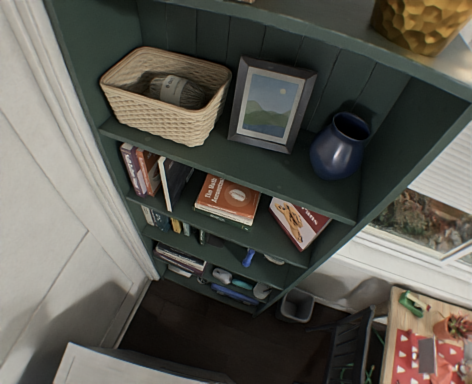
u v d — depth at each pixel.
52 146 0.642
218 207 0.866
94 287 1.128
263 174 0.624
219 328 1.712
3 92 0.455
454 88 0.275
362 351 0.941
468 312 1.162
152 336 1.631
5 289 0.617
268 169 0.634
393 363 1.011
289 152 0.661
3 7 0.381
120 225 1.108
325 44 0.532
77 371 0.729
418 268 1.235
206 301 1.806
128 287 1.544
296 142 0.696
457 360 1.023
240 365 1.589
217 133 0.683
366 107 0.609
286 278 1.135
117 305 1.458
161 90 0.653
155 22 0.624
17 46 0.445
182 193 0.955
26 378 0.786
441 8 0.234
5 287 0.616
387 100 0.573
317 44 0.538
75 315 1.026
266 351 1.654
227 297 1.753
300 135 0.713
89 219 0.925
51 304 0.830
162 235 1.186
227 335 1.691
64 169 0.717
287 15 0.293
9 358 0.673
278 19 0.299
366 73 0.545
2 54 0.423
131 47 0.653
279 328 1.748
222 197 0.882
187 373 0.981
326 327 1.486
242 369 1.576
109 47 0.575
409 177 0.419
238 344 1.665
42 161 0.625
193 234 1.206
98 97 0.611
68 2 0.417
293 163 0.654
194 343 1.640
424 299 1.192
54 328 0.894
